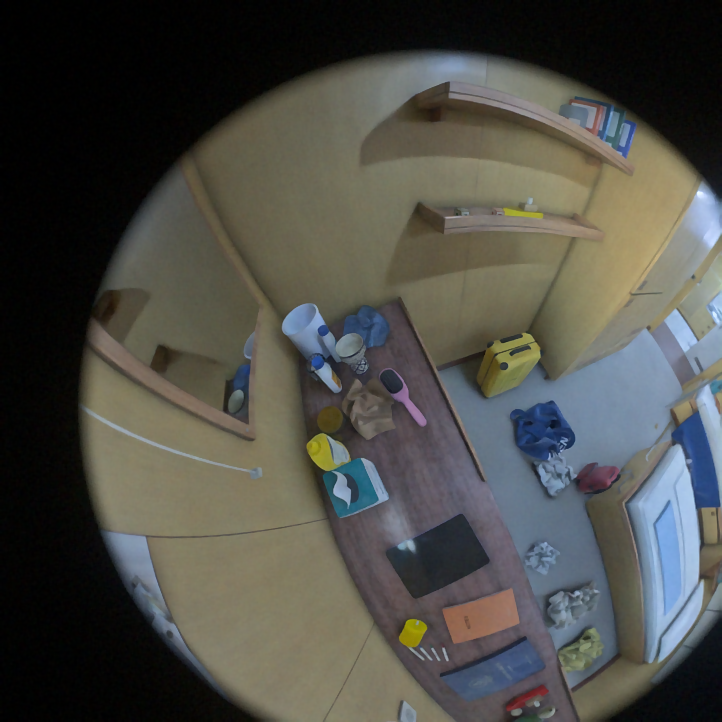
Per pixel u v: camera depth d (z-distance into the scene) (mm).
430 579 466
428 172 380
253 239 341
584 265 777
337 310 755
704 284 1285
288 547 307
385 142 255
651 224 310
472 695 255
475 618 411
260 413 398
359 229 496
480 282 911
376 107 138
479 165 377
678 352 1811
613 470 991
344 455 555
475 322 1198
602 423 1410
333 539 496
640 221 349
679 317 2239
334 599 336
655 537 619
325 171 278
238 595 132
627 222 410
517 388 1513
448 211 498
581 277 837
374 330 719
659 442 1326
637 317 910
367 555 495
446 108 154
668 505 659
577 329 1041
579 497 1213
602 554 1002
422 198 464
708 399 946
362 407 602
